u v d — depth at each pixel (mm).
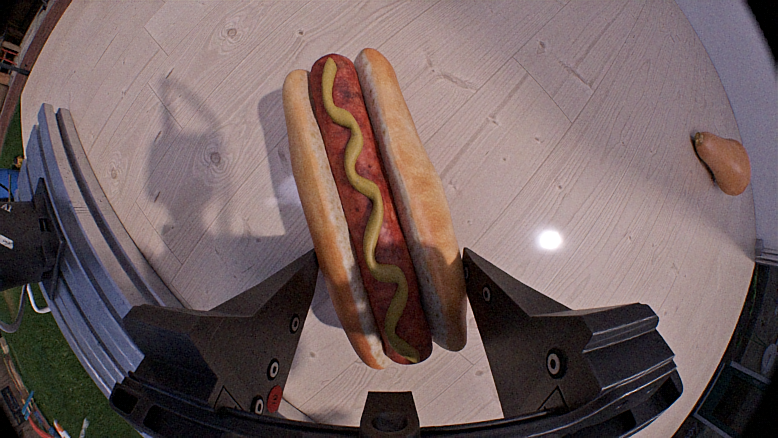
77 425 957
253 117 145
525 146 151
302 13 143
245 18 141
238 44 142
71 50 131
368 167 106
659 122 154
